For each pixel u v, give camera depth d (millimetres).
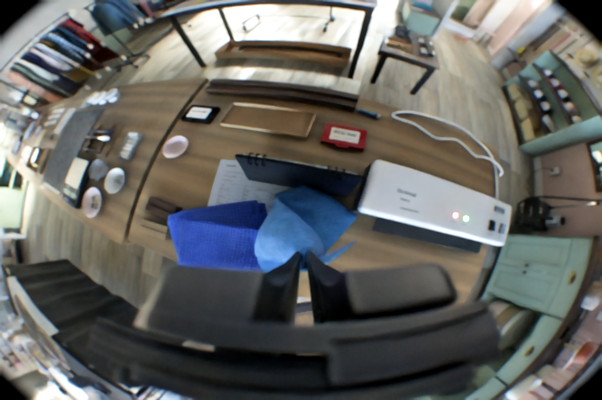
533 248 749
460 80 1326
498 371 374
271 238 205
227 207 325
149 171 365
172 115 364
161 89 379
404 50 880
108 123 376
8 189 988
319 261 105
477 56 1393
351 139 329
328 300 51
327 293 52
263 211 326
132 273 1220
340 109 350
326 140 330
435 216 260
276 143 346
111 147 364
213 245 308
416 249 317
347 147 328
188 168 347
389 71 1343
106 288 1170
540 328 361
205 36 1519
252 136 349
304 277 319
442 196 263
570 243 451
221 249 307
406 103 1297
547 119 772
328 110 351
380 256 319
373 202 265
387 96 1308
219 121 356
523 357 305
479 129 1257
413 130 341
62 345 310
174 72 1434
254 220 314
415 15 1105
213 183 342
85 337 508
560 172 829
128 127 369
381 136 342
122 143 364
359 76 1339
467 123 1266
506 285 847
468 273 306
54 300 608
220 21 1579
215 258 304
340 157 339
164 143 356
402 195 265
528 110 1110
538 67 582
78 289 929
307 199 314
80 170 334
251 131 351
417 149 337
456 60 1370
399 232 293
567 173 741
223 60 1419
